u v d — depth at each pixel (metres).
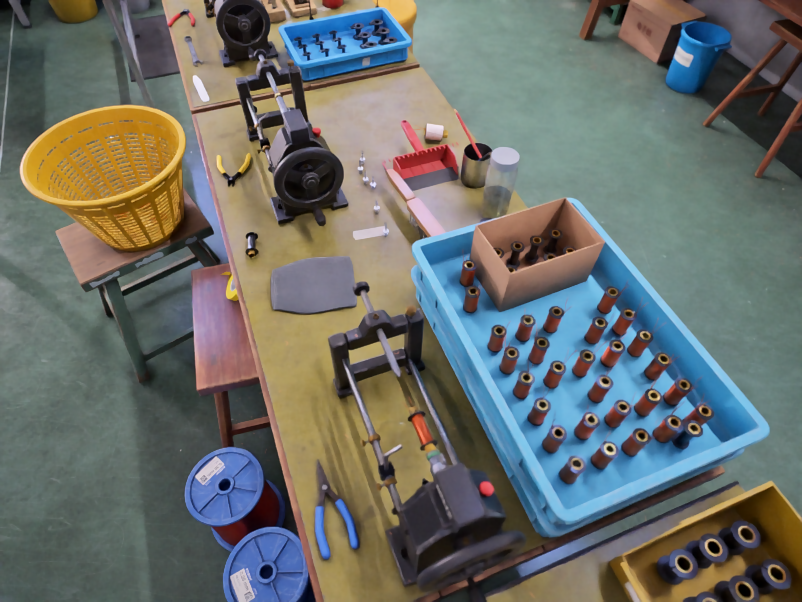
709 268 2.150
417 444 0.951
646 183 2.451
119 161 1.637
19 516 1.573
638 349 0.932
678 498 1.612
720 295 2.069
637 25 3.075
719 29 2.755
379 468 0.794
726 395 0.859
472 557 0.652
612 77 2.971
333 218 1.285
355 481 0.911
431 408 0.943
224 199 1.322
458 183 1.361
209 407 1.782
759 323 1.992
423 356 1.058
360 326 0.892
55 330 1.961
